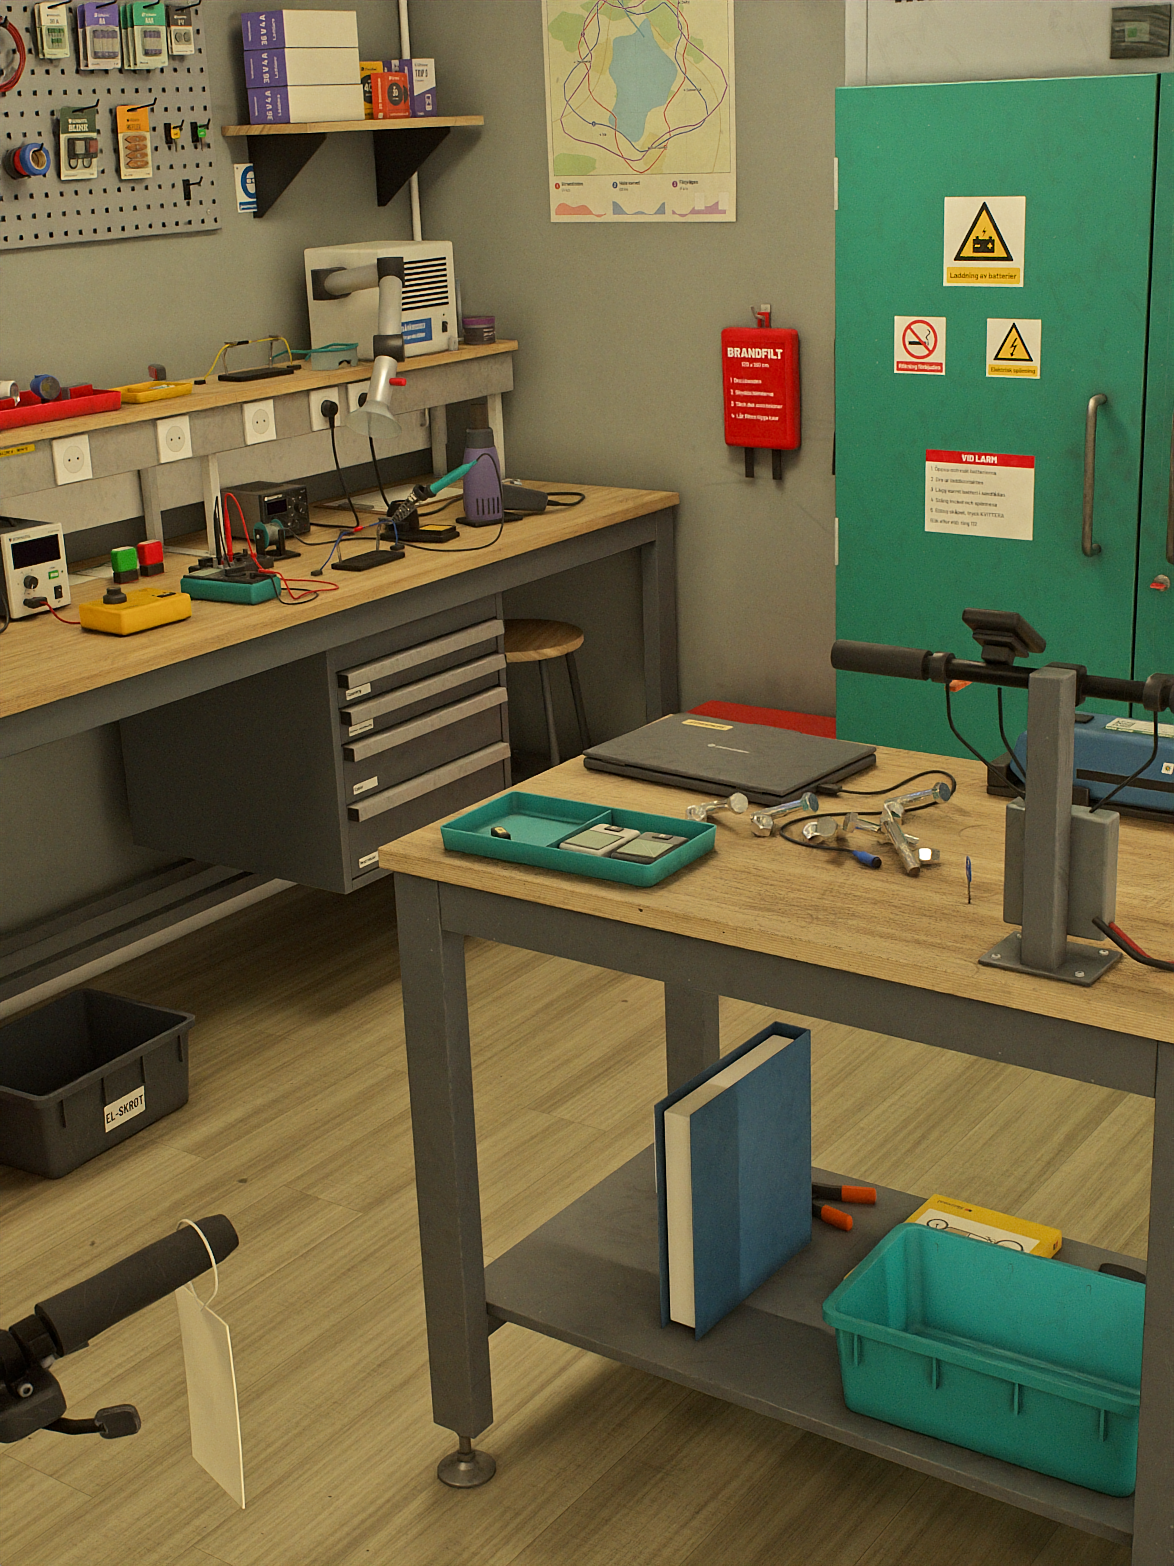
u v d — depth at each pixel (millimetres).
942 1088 3842
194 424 4102
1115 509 3597
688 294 4642
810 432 4562
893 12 3622
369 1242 3396
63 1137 3626
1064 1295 2510
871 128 3659
